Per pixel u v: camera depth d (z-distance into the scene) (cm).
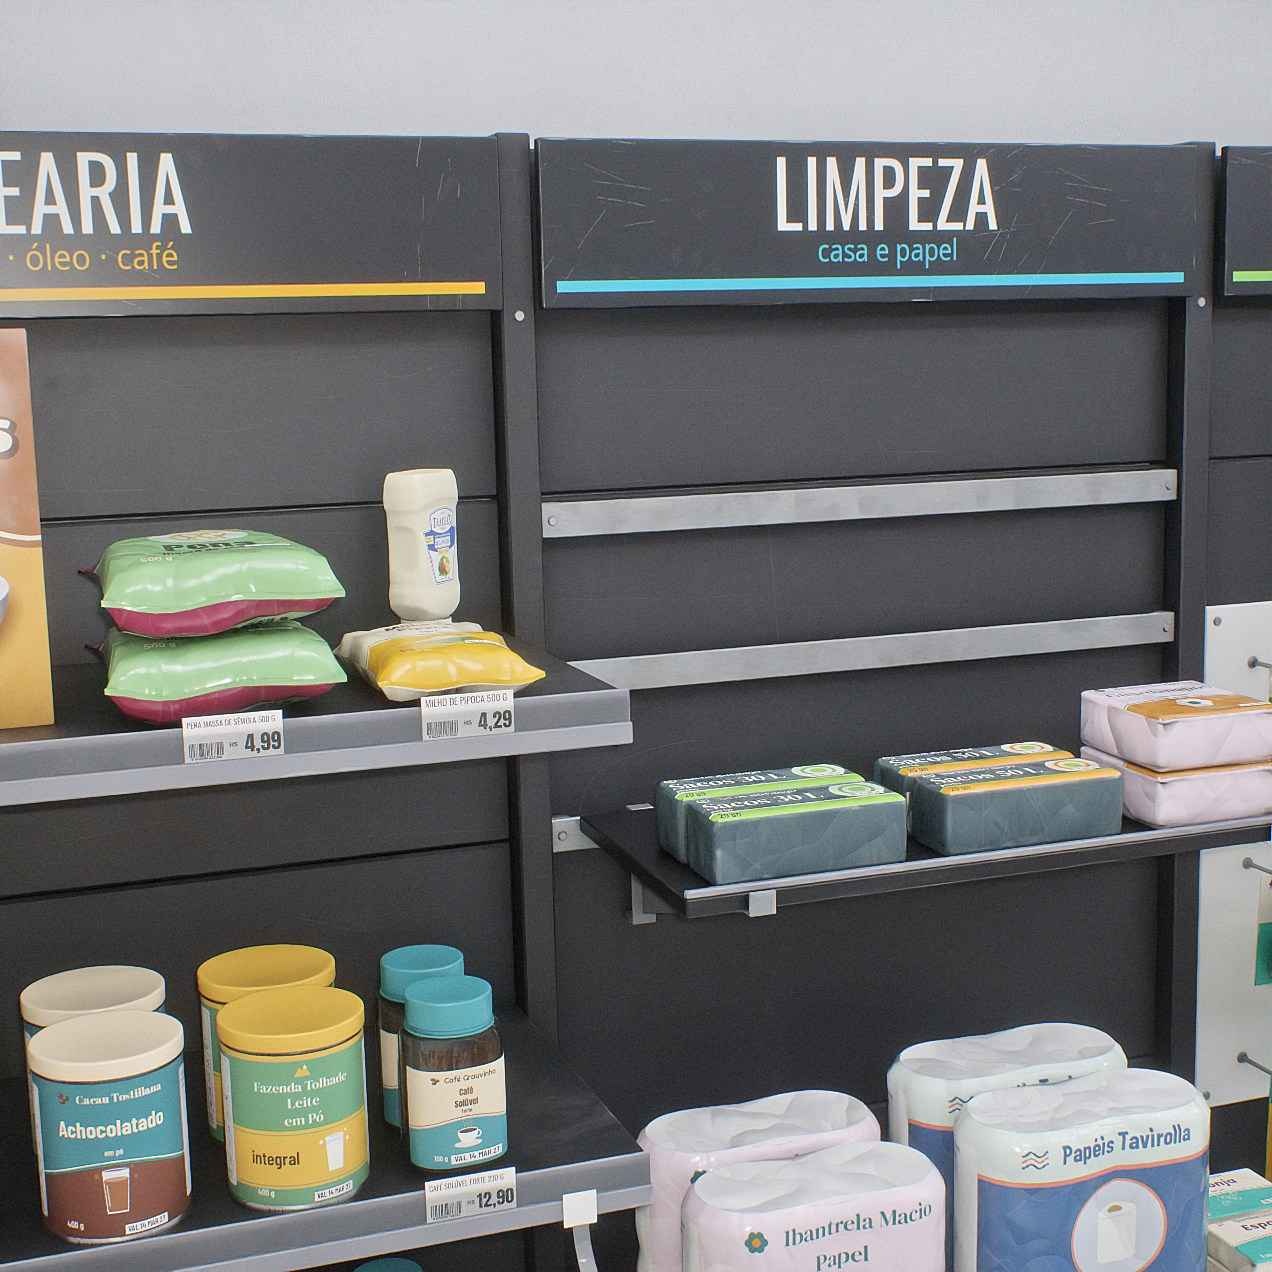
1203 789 158.9
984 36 177.0
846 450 173.8
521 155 157.2
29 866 154.3
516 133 156.9
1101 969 191.4
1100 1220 151.5
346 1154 131.6
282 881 161.6
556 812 169.1
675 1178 151.9
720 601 171.7
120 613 122.6
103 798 155.5
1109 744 163.5
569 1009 172.2
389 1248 131.5
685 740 172.4
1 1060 155.7
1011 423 179.2
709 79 168.5
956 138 177.4
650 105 167.0
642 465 167.3
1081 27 180.2
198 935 159.8
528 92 163.2
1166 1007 192.9
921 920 183.5
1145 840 156.4
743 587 172.2
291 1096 128.9
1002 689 182.9
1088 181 173.9
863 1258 144.3
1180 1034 192.7
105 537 152.7
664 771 172.1
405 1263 166.0
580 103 164.9
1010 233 171.9
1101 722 164.3
